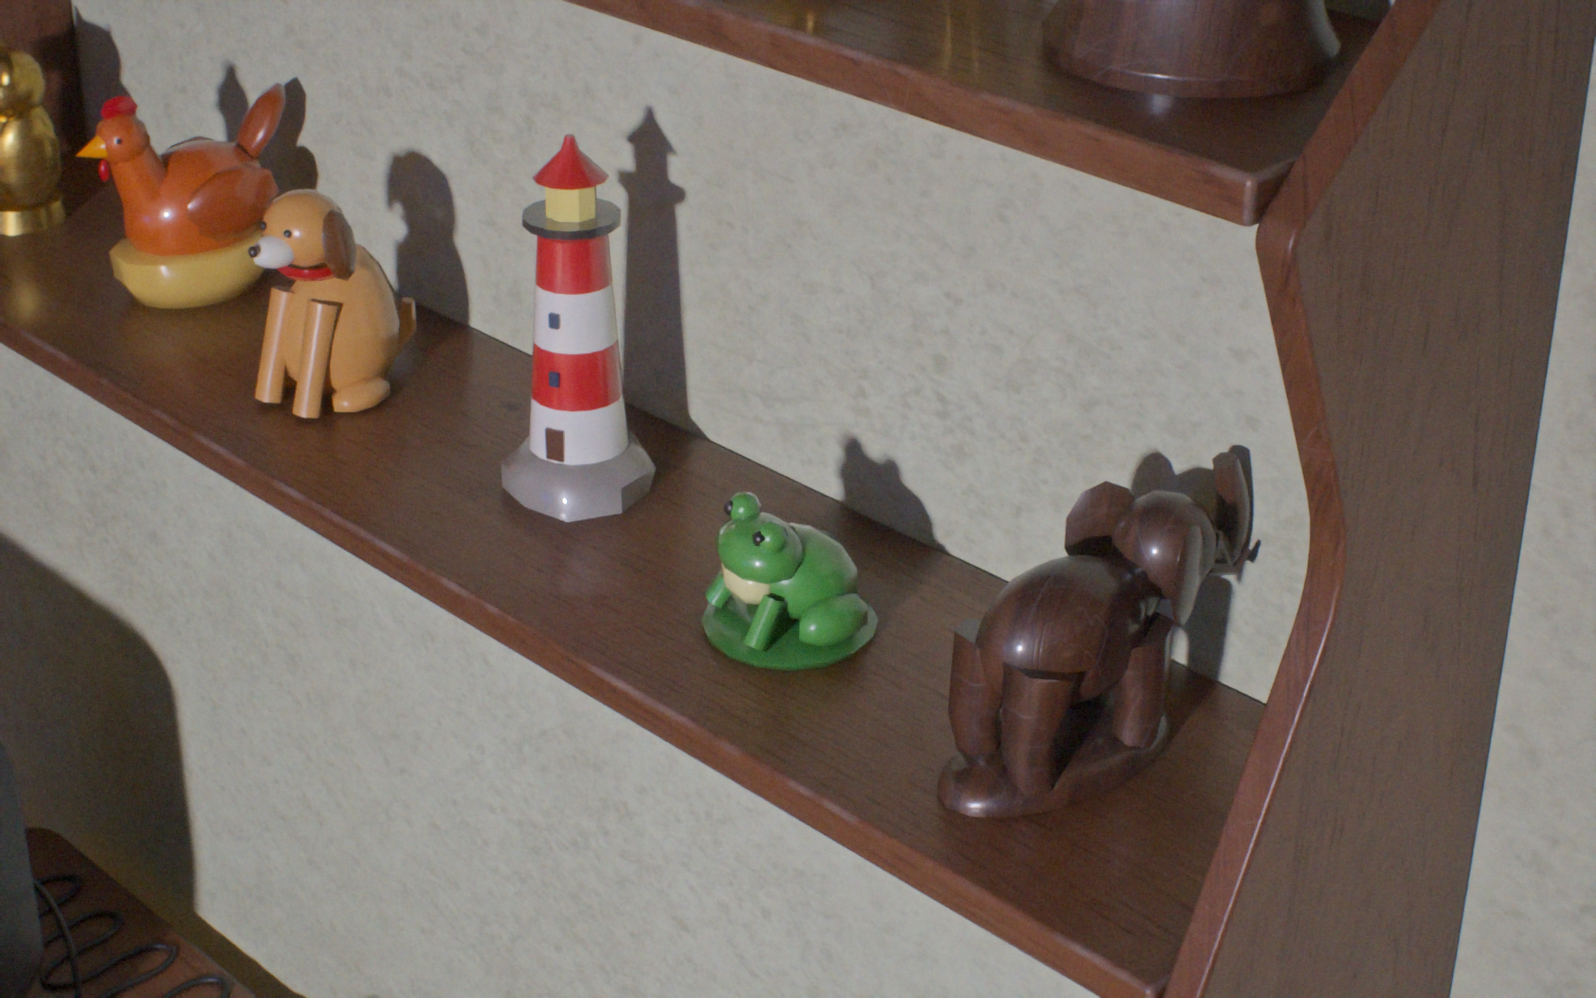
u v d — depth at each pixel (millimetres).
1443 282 780
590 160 1076
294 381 1226
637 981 1381
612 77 1157
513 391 1230
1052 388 1019
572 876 1395
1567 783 897
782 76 1076
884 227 1060
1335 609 802
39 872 1781
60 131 1521
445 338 1284
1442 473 820
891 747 956
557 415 1109
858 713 977
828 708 980
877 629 1034
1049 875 885
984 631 909
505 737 1400
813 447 1136
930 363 1066
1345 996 900
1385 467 793
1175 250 951
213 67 1405
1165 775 942
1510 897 931
